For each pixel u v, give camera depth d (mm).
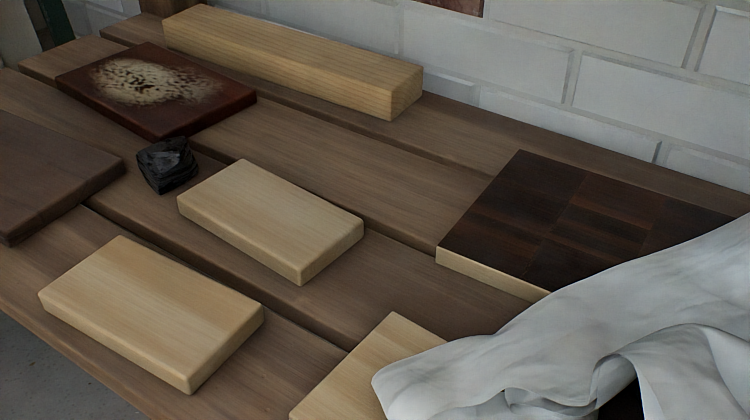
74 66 820
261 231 546
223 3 995
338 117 729
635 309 477
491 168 653
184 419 430
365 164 658
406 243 583
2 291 519
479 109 743
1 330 789
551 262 520
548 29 717
